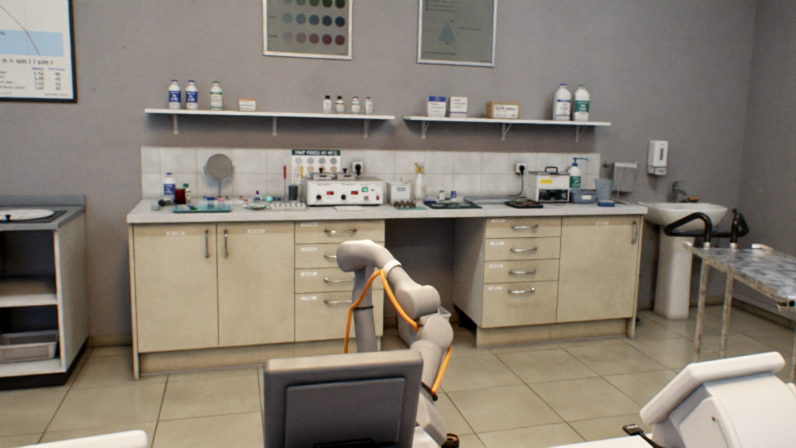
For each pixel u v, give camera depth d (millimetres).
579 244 4108
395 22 4135
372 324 1465
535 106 4507
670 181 4926
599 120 4670
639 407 3310
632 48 4663
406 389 667
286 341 3644
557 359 3933
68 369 3433
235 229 3472
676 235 2930
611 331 4355
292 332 3646
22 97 3577
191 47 3805
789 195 4655
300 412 640
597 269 4175
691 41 4799
